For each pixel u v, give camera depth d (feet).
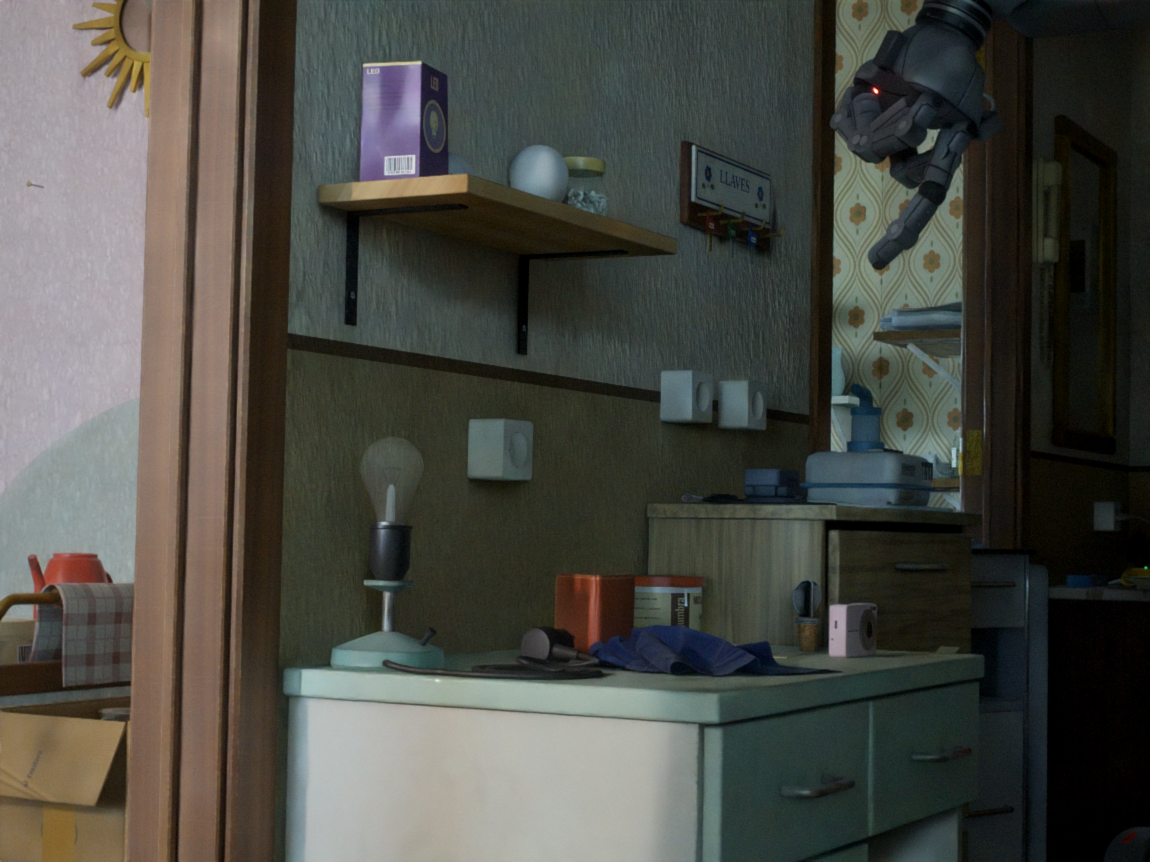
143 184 9.983
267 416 6.258
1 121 10.449
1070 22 5.671
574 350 8.083
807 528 8.226
